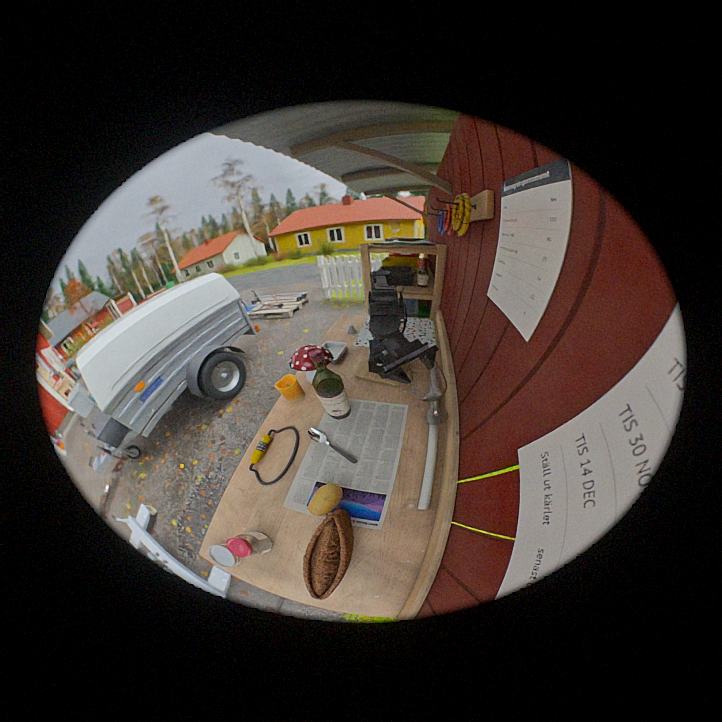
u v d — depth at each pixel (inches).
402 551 9.01
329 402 18.88
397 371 15.38
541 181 2.53
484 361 14.50
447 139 10.27
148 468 34.09
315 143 11.55
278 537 10.25
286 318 116.02
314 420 22.58
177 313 41.65
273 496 14.36
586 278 3.50
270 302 131.99
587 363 3.93
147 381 34.04
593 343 3.65
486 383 13.47
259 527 10.97
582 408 3.83
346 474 16.70
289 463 17.51
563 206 2.55
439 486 14.59
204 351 51.46
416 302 57.07
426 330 37.36
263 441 18.97
